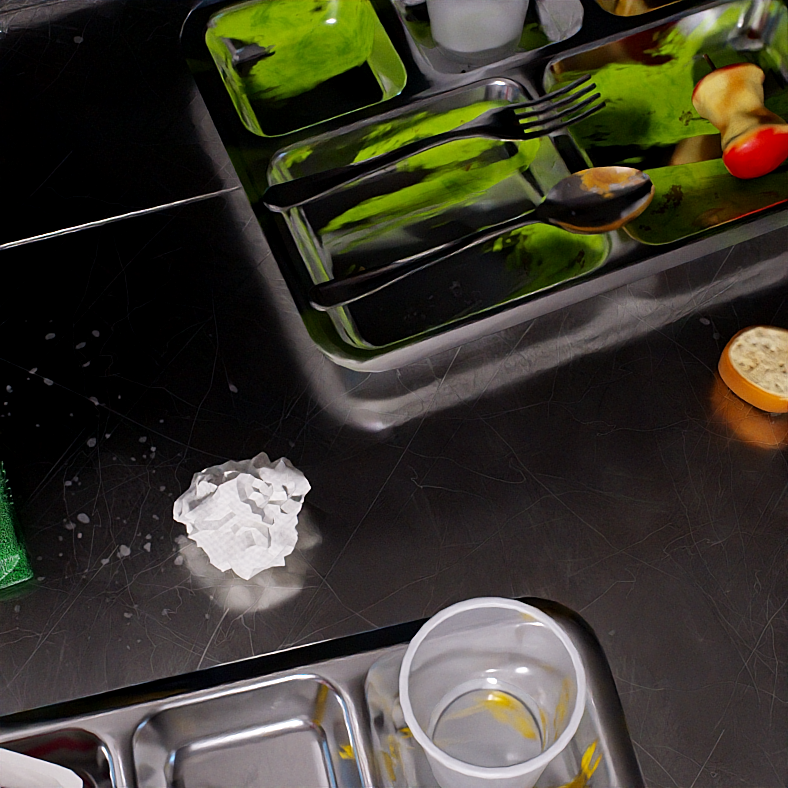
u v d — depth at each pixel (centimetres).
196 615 81.0
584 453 84.8
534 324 88.4
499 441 85.2
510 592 81.3
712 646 79.9
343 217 91.7
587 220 87.3
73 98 95.9
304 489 80.5
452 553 82.3
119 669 79.8
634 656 79.7
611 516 83.1
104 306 89.3
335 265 90.3
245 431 85.7
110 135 94.6
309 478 84.4
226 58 96.1
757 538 82.4
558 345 87.8
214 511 79.1
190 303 89.3
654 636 80.1
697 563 81.9
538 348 87.7
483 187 92.5
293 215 91.1
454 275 89.9
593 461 84.6
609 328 88.2
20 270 90.5
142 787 74.5
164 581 81.9
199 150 94.0
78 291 89.8
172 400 86.6
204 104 95.6
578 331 88.1
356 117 91.2
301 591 81.5
